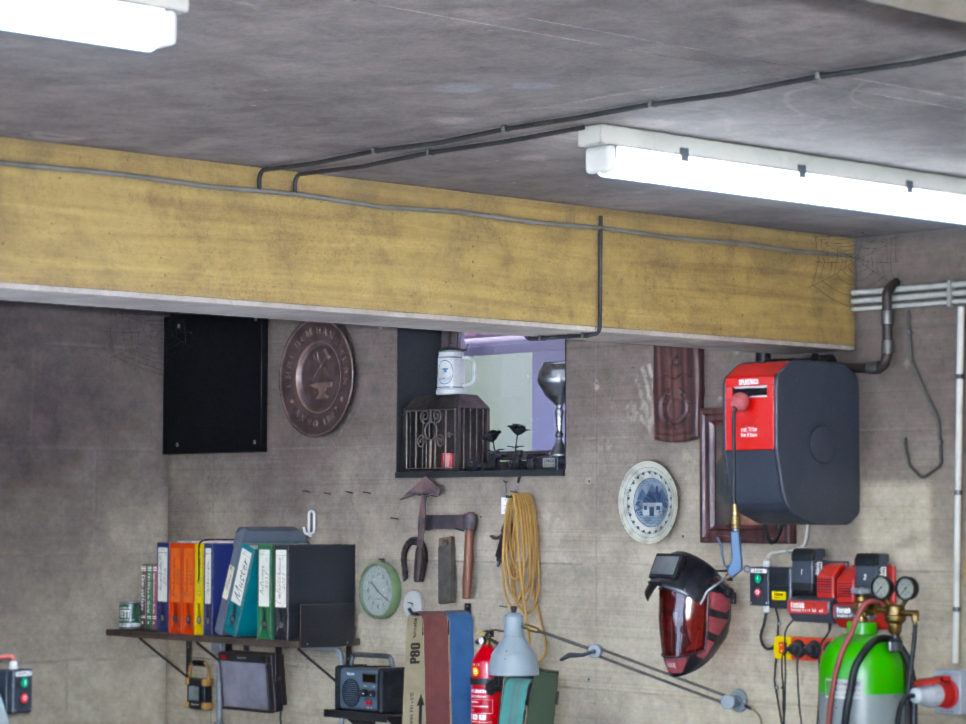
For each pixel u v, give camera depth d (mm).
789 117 4837
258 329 8913
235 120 4900
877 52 4161
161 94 4601
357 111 4785
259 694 8585
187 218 5425
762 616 7109
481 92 4566
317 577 8373
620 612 7534
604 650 7277
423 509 8165
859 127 4957
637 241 6348
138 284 5332
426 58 4229
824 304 6822
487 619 7980
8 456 8893
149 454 9293
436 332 8489
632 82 4454
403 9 3824
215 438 9079
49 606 8978
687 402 7333
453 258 5931
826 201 5377
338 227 5703
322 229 5672
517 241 6072
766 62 4257
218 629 8570
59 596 9007
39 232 5175
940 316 6684
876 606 6580
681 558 7003
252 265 5536
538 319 6107
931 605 6664
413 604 8252
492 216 6003
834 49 4136
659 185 5834
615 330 6282
